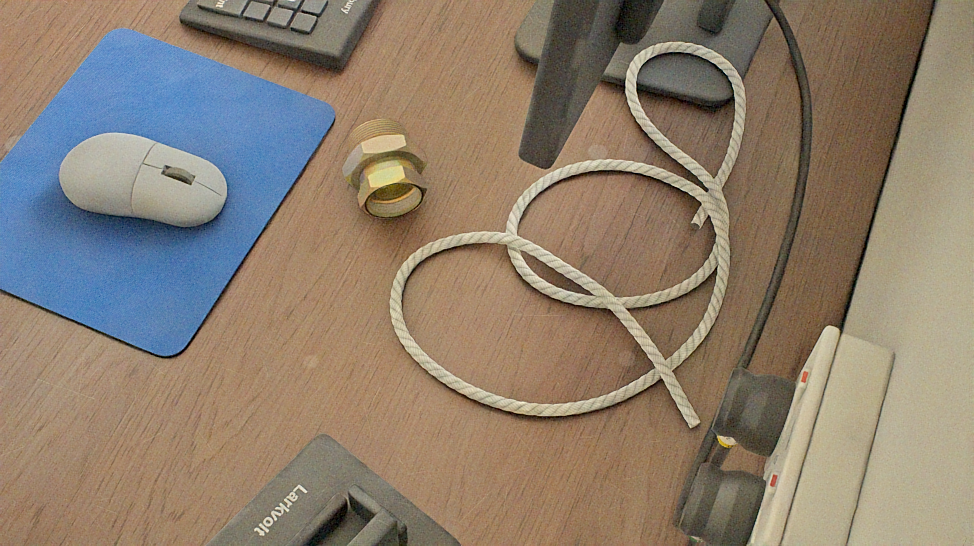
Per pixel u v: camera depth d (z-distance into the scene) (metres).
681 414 0.805
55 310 0.823
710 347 0.831
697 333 0.828
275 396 0.801
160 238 0.856
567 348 0.827
